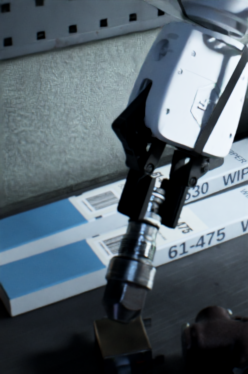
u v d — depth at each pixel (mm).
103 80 873
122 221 832
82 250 754
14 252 753
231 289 746
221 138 660
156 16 866
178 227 801
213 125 646
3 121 811
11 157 832
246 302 728
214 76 644
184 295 734
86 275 721
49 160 865
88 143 891
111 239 774
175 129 620
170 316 704
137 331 644
